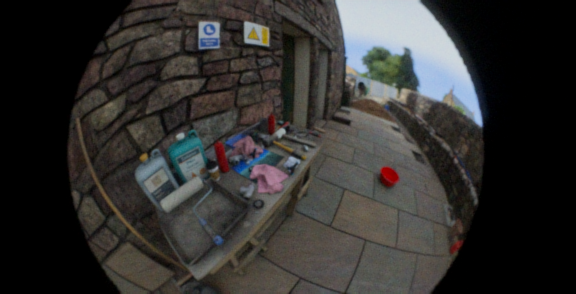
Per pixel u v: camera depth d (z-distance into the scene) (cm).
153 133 52.0
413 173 163.8
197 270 28.8
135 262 29.4
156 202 43.3
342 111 475.2
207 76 70.8
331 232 111.4
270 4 71.6
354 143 256.3
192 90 64.6
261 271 82.5
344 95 525.6
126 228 36.3
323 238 107.0
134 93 33.9
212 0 36.3
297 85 231.5
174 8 23.0
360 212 125.6
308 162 82.1
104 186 24.0
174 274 58.5
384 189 147.7
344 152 228.6
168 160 64.2
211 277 70.6
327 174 183.1
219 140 98.9
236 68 83.9
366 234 100.9
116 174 33.2
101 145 21.8
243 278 75.2
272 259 92.6
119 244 25.1
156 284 36.6
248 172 74.6
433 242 46.4
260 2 62.8
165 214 41.0
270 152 90.9
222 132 97.1
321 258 89.9
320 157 217.1
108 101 20.9
